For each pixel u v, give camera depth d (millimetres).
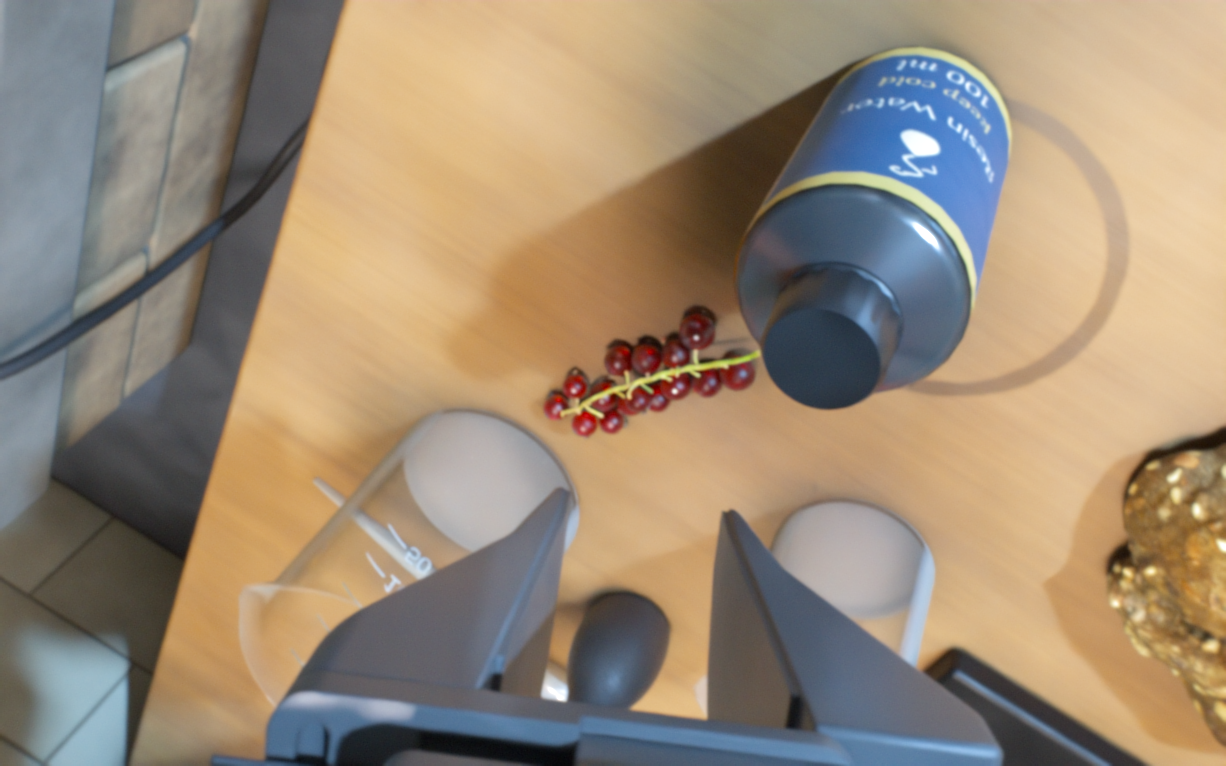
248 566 481
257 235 570
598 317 348
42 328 453
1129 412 304
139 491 722
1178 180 268
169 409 668
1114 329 293
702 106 299
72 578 706
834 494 353
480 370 376
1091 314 293
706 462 364
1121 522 322
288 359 405
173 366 646
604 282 340
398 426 404
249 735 556
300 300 387
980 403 318
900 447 335
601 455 378
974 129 243
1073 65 262
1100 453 313
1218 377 290
